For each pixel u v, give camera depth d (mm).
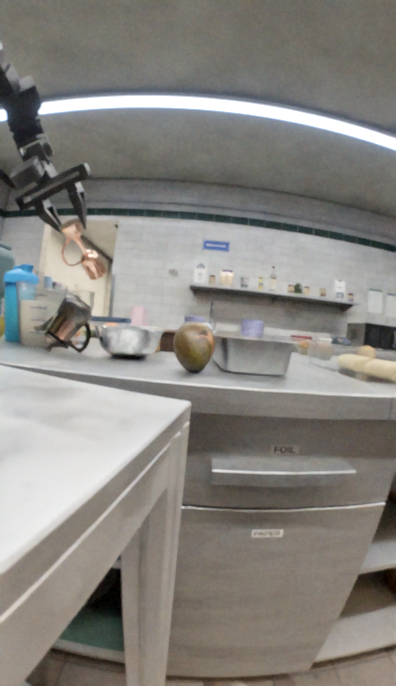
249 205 3008
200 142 2228
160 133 2123
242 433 402
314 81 1339
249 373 487
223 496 408
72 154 2443
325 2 780
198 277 2830
